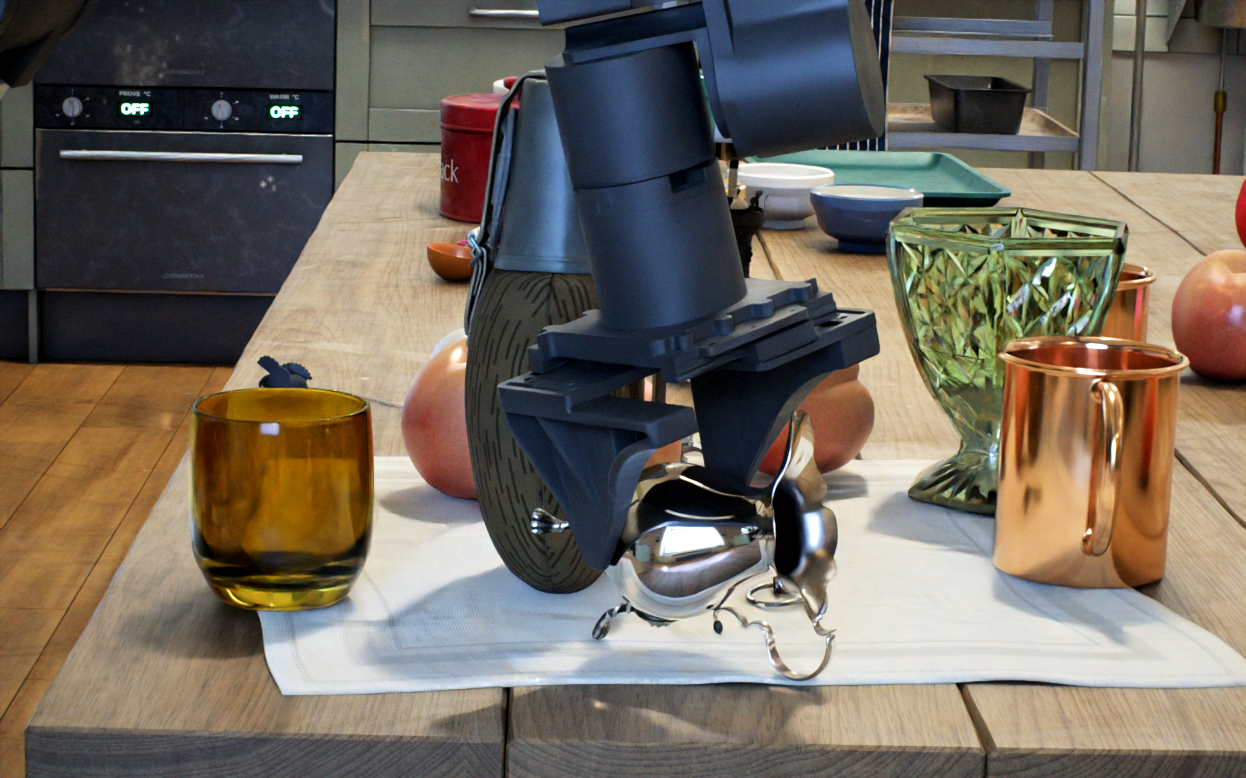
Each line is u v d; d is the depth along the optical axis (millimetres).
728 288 1095
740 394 1161
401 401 1665
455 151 2375
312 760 1072
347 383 1712
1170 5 6273
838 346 1104
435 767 1074
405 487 1455
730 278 1097
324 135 5734
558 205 1218
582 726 1089
